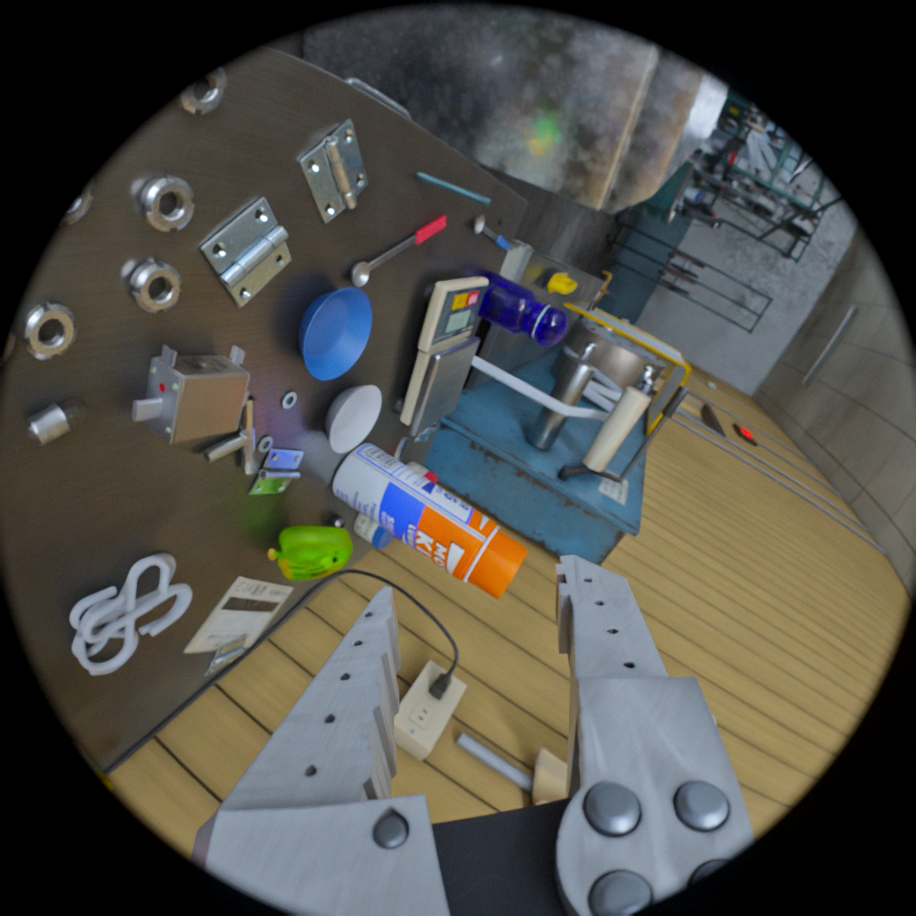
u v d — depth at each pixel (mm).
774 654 1053
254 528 409
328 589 723
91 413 201
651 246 7034
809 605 1379
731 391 6464
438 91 781
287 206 242
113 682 320
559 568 106
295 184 237
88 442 208
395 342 457
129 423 227
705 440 2771
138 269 182
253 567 447
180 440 233
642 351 1600
